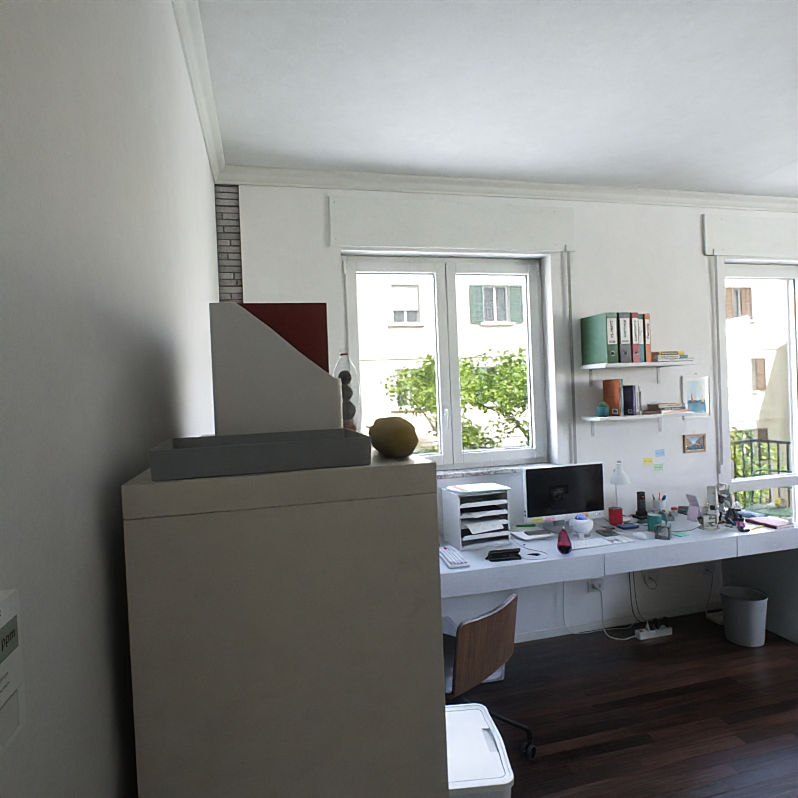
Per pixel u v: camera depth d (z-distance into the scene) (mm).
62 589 608
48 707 555
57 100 658
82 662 659
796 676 3020
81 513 682
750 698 2835
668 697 2880
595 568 2943
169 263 1443
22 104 557
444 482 3459
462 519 3255
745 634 3380
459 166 3234
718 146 3089
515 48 2117
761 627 3369
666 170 3419
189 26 1863
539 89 2420
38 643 539
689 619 3806
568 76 2326
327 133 2753
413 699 859
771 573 3547
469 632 2185
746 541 3182
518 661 3331
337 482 828
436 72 2259
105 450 796
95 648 710
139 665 763
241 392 1064
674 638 3536
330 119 2613
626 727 2645
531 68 2256
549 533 3305
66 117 688
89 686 680
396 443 881
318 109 2516
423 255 3520
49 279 611
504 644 2394
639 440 3801
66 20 701
